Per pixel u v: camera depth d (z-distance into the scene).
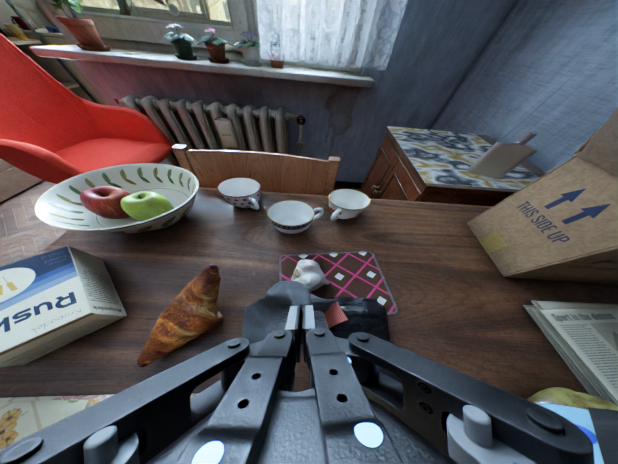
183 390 0.056
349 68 1.042
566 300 0.321
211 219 0.387
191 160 0.427
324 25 0.693
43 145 0.862
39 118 0.841
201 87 1.051
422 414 0.055
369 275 0.322
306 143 1.349
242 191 0.430
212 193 0.444
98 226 0.315
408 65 0.941
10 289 0.216
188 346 0.236
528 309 0.296
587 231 0.249
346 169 1.556
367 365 0.071
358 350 0.072
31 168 0.756
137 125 0.998
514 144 0.460
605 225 0.234
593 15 0.536
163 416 0.052
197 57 0.982
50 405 0.191
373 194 0.808
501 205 0.365
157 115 1.074
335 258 0.341
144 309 0.261
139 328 0.245
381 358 0.065
